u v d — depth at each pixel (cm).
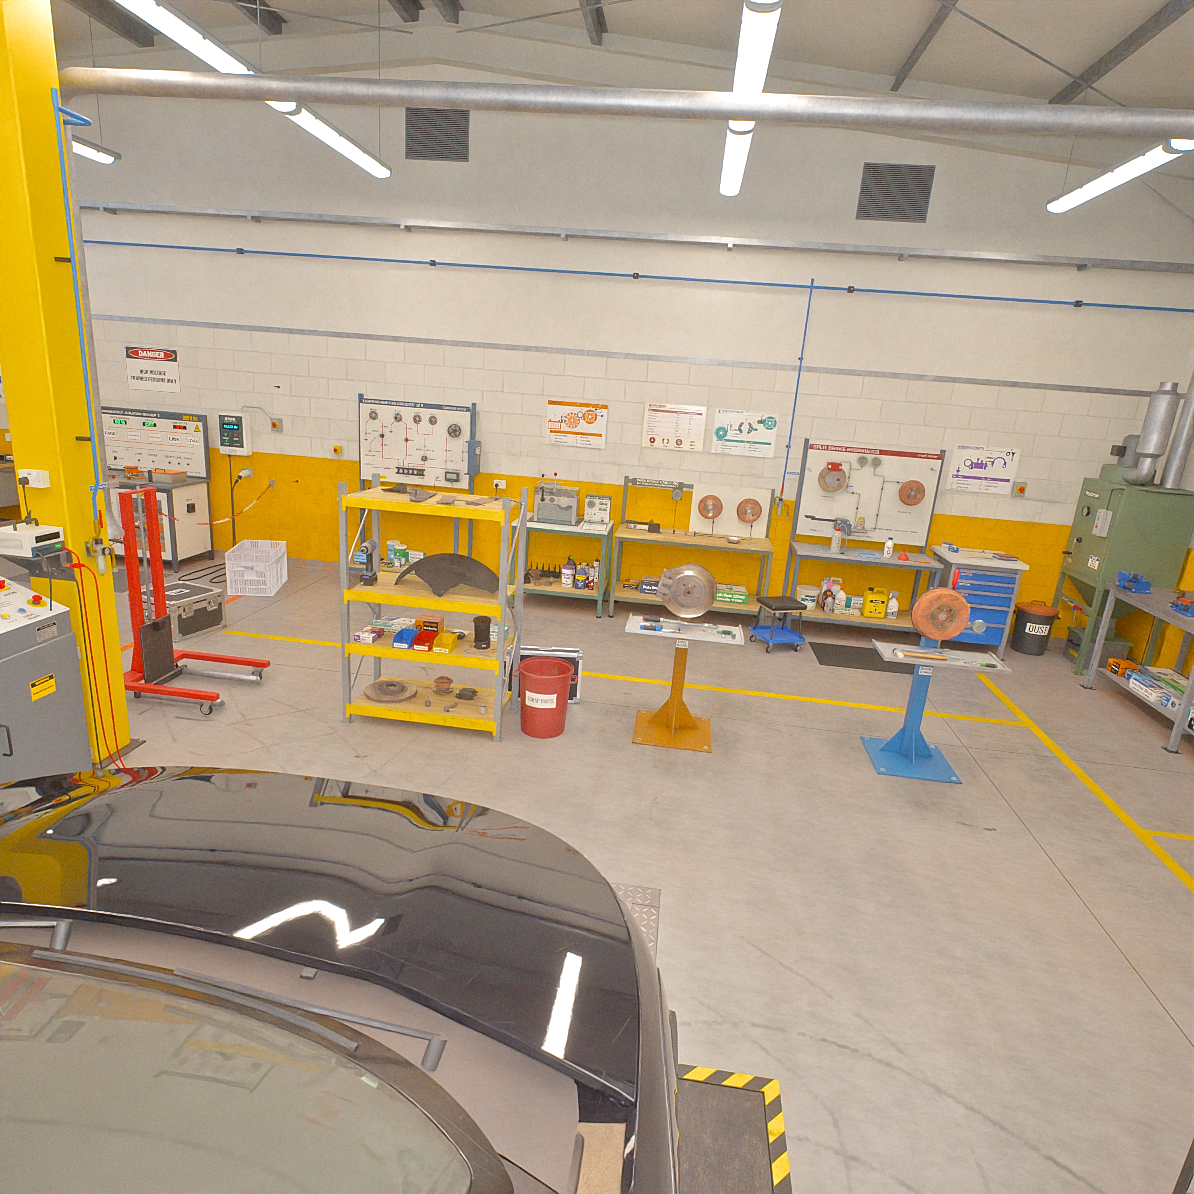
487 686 534.0
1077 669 654.2
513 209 683.7
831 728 508.9
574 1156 102.1
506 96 314.8
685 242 664.3
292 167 697.6
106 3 625.6
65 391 349.3
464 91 315.9
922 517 698.8
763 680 585.5
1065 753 498.4
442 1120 90.7
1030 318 655.4
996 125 297.7
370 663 559.0
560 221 681.5
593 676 567.2
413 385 737.7
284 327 738.2
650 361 704.2
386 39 652.0
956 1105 239.6
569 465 739.7
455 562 453.0
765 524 717.5
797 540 731.7
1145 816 425.9
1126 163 465.7
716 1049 253.2
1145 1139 233.1
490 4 625.2
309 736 443.2
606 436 727.7
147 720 447.3
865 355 679.8
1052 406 671.9
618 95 309.5
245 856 144.9
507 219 686.6
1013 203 634.0
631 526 728.5
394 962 117.4
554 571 759.9
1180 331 643.9
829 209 652.2
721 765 446.7
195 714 459.3
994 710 561.6
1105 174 489.4
